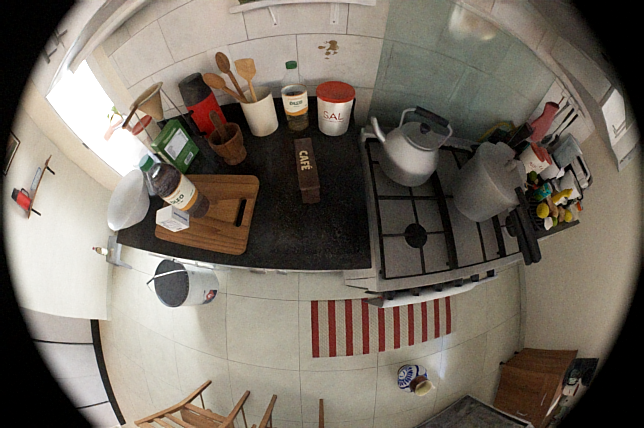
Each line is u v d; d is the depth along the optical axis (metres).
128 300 0.991
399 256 0.478
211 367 0.883
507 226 0.477
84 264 0.673
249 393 0.809
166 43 0.293
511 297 1.087
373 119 0.462
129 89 0.378
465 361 0.888
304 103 0.527
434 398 0.758
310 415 0.756
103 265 0.954
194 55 0.381
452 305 1.129
